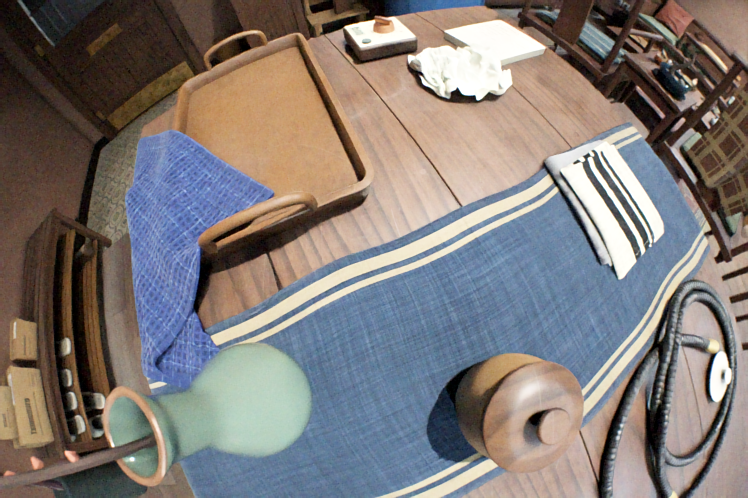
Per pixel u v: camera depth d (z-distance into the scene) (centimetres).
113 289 104.2
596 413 16.1
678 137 57.5
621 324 18.5
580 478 14.1
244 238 21.7
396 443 17.5
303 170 25.7
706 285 16.9
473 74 28.7
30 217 73.0
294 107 29.3
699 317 16.9
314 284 22.2
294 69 32.4
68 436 42.2
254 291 22.5
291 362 15.4
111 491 47.6
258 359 13.6
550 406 10.7
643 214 21.2
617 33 95.8
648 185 23.3
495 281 21.3
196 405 8.4
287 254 23.5
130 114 147.2
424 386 18.9
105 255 112.1
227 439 9.3
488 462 16.1
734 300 44.7
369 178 22.5
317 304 21.6
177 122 28.8
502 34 32.7
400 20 37.2
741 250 39.8
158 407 6.4
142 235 22.9
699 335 16.2
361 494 16.0
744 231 83.2
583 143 25.7
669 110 56.0
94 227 120.7
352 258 22.8
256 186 25.2
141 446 6.1
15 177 61.7
